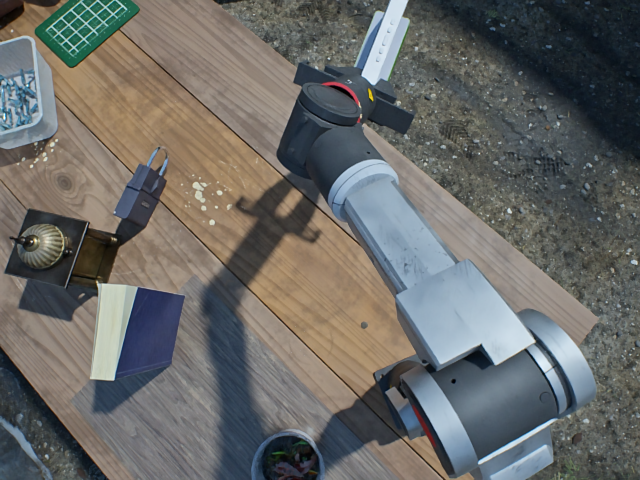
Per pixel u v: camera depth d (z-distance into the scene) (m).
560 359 0.216
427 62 1.600
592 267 1.396
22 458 1.316
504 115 1.537
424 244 0.266
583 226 1.430
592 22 1.619
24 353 0.650
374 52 0.534
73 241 0.575
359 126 0.364
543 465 0.259
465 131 1.527
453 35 1.624
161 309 0.573
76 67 0.769
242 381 0.627
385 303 0.649
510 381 0.217
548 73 1.572
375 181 0.304
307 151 0.347
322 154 0.321
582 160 1.486
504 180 1.479
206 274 0.670
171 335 0.624
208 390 0.626
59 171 0.721
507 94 1.557
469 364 0.228
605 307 1.364
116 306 0.482
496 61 1.591
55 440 1.326
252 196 0.698
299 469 0.547
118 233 0.691
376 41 0.536
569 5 1.641
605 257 1.403
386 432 0.606
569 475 1.251
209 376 0.631
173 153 0.721
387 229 0.278
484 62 1.592
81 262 0.613
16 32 0.794
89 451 0.613
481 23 1.633
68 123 0.742
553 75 1.569
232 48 0.766
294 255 0.672
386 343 0.635
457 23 1.637
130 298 0.499
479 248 0.664
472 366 0.227
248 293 0.660
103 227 0.694
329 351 0.636
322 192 0.324
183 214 0.695
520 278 0.651
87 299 0.667
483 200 1.464
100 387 0.632
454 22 1.638
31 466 1.309
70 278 0.566
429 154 1.511
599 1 1.641
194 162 0.716
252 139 0.722
